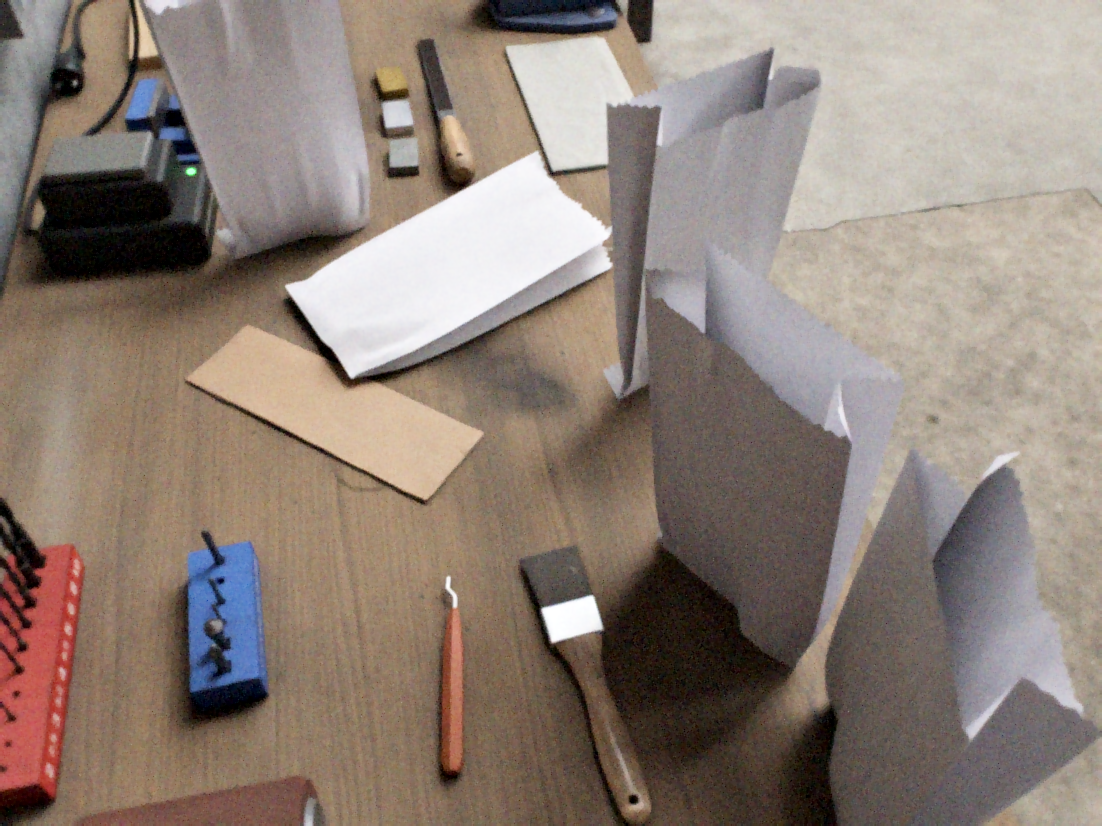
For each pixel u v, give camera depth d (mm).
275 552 767
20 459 828
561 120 1135
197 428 848
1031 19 3034
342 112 911
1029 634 440
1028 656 443
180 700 689
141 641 719
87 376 889
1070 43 2942
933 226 2398
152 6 772
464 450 825
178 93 829
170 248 965
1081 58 2887
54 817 638
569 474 813
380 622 727
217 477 814
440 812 638
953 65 2867
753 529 616
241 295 956
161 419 855
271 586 747
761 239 800
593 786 648
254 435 843
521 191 981
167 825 432
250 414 858
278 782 456
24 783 622
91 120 1151
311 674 701
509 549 767
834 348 535
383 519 786
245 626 692
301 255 993
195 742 670
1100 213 2426
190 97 839
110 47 1257
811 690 690
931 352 2126
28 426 851
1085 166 2549
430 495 796
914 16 3051
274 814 433
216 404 866
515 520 784
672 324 560
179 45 799
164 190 935
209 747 667
